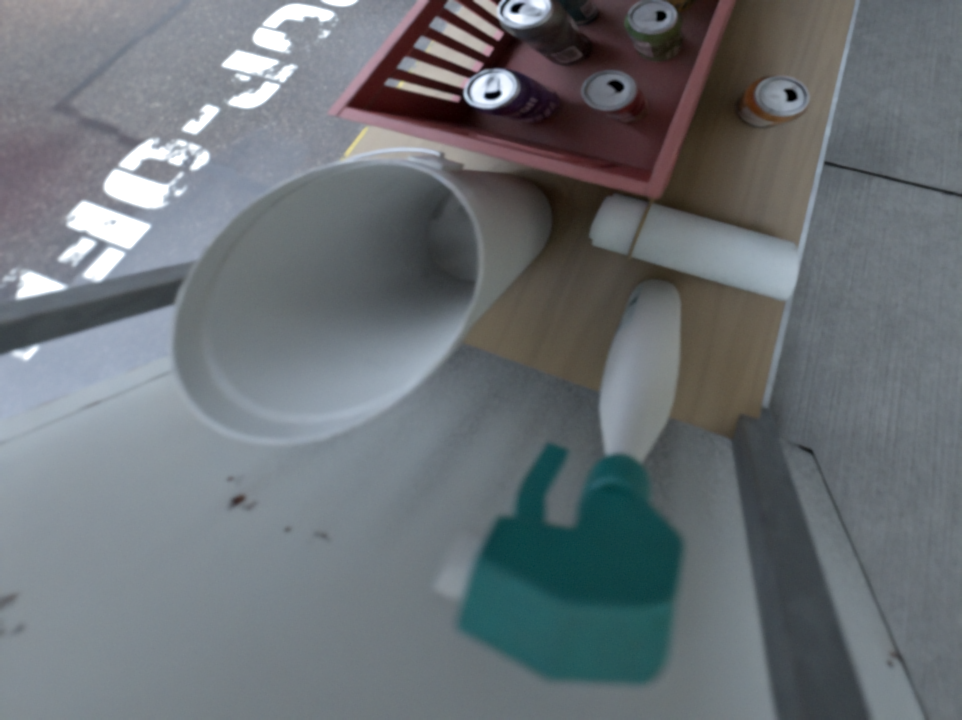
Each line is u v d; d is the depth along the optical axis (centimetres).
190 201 72.3
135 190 73.6
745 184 40.8
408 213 37.2
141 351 61.7
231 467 28.8
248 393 21.0
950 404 54.9
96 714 17.4
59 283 66.7
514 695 21.1
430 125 30.6
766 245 33.3
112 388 32.5
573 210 40.3
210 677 19.2
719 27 30.9
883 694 25.2
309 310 26.9
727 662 24.8
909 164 70.2
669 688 22.9
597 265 37.8
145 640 19.8
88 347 62.2
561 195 41.0
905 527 49.6
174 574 22.4
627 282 37.1
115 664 18.8
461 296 34.1
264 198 24.5
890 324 59.4
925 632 45.7
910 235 64.9
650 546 14.3
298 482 28.9
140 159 76.4
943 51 80.3
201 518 25.3
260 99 81.4
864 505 50.6
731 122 43.9
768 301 35.9
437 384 42.1
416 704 19.9
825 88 45.4
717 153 42.4
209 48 88.0
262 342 23.6
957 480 51.4
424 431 36.0
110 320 28.0
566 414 42.5
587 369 34.1
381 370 23.8
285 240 26.9
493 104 33.3
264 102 81.1
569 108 44.2
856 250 64.2
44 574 21.2
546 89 40.1
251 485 28.0
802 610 18.5
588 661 11.8
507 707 20.6
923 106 75.1
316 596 23.0
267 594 22.6
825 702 15.4
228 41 88.6
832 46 47.9
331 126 78.0
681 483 37.4
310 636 21.4
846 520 50.1
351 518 27.5
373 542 26.4
